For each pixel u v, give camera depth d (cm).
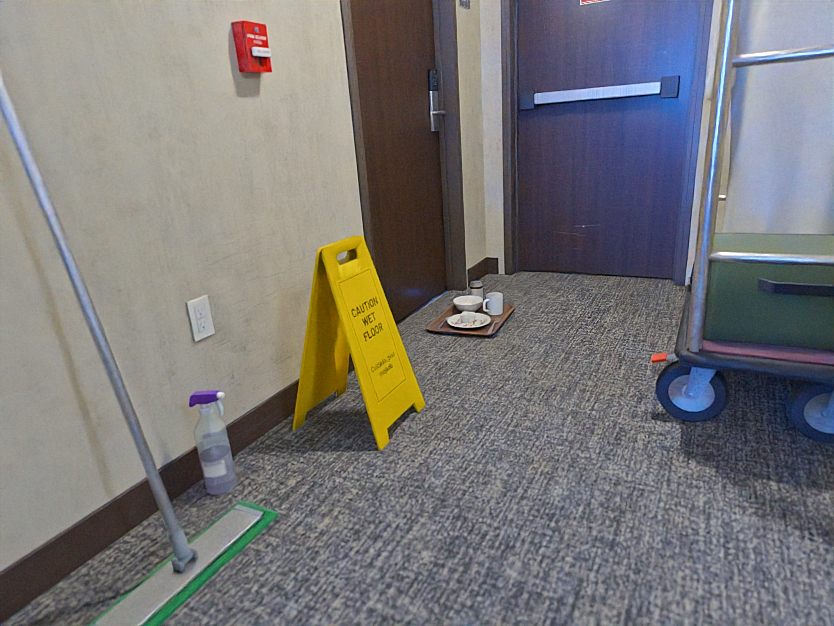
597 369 211.8
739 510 134.6
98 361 131.3
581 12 292.0
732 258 140.5
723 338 153.9
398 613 112.6
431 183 293.5
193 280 152.9
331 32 195.3
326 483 155.0
